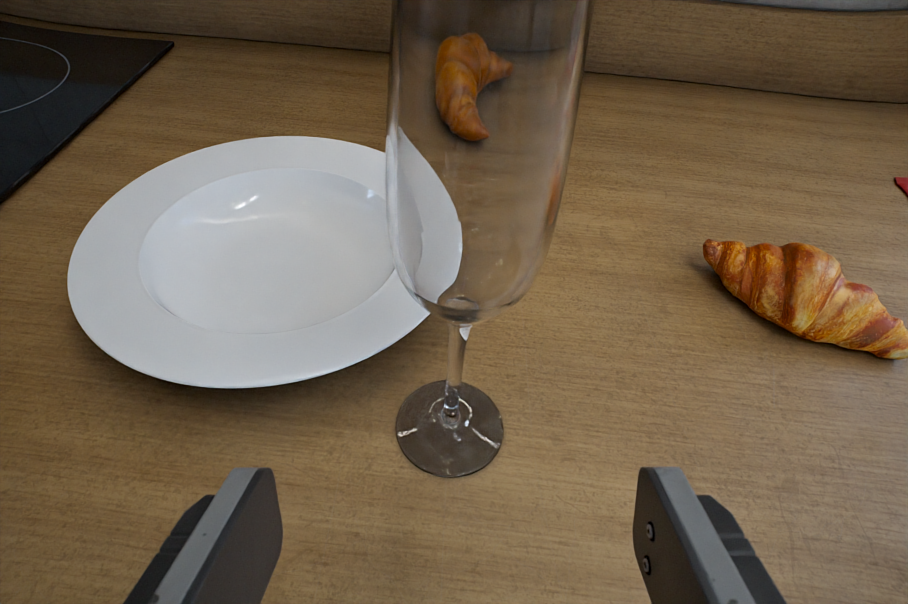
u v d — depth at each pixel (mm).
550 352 334
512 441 290
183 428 286
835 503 276
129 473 267
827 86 594
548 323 350
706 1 555
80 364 309
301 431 288
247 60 586
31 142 448
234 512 99
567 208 436
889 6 552
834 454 296
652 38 579
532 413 303
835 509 274
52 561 238
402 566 245
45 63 546
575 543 256
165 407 293
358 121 512
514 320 350
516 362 327
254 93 537
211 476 269
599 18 570
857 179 491
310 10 592
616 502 271
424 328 341
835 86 593
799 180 483
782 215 445
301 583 238
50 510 252
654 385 321
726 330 354
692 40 576
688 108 565
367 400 303
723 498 276
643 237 416
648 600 241
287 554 246
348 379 312
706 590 80
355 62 597
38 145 446
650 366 331
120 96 521
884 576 254
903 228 443
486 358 328
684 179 473
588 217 430
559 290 372
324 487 268
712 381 326
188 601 81
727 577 82
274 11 596
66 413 287
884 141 542
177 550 96
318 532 253
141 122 490
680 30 570
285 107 521
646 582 108
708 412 310
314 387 307
